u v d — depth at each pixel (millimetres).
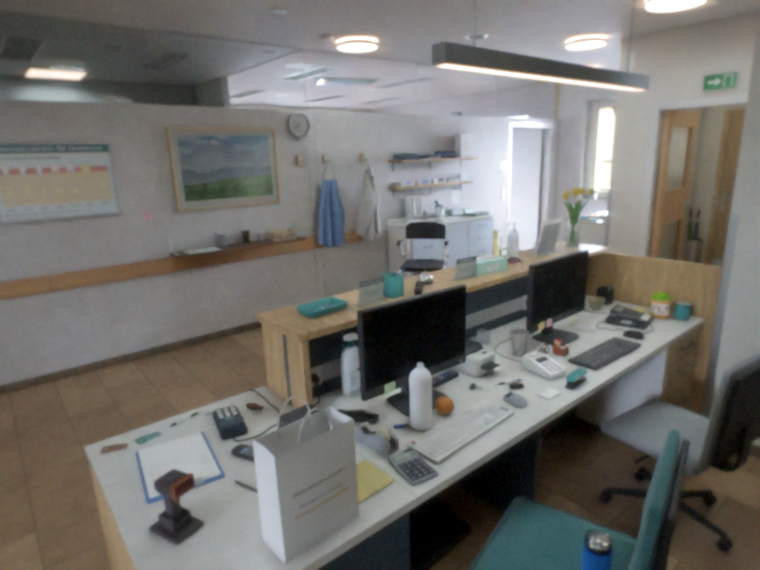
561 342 2536
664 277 2986
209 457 1665
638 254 5321
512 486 2339
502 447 1694
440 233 5400
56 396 3791
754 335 2683
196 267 4658
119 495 1494
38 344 3967
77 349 4152
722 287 2758
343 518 1333
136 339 4441
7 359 3852
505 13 3994
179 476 1300
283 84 7390
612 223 5482
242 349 4612
